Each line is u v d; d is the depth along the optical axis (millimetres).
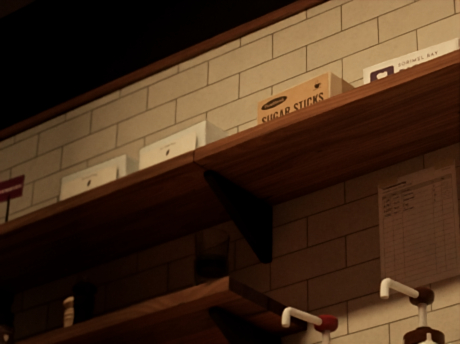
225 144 2747
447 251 2664
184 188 2880
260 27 3232
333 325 2582
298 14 3182
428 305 2637
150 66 3388
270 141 2719
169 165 2815
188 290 2637
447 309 2608
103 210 2954
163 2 3502
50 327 3219
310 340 2762
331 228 2854
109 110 3429
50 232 3040
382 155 2791
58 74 3633
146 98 3365
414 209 2752
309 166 2818
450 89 2575
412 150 2778
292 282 2852
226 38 3270
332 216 2866
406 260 2710
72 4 3732
